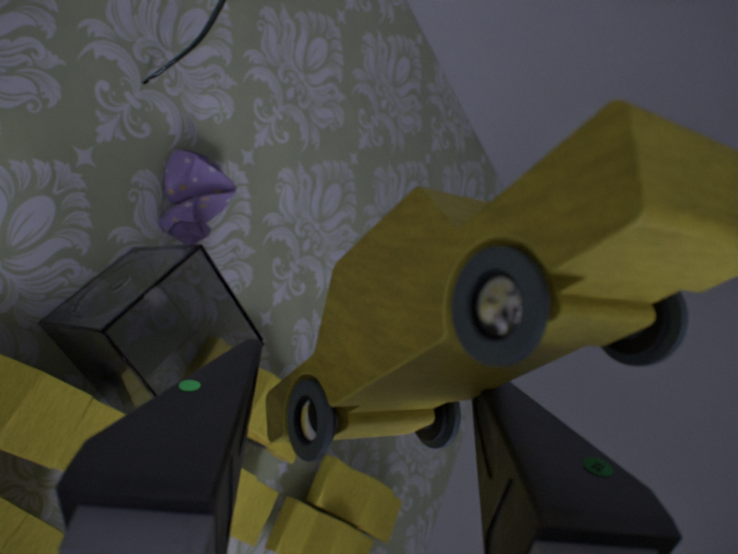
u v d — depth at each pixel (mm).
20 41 335
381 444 601
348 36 552
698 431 593
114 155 379
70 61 356
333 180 539
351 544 506
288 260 497
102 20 371
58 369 354
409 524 642
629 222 75
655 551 106
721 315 651
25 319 339
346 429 140
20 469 338
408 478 639
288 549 471
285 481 499
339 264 133
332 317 134
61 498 97
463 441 724
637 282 95
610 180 78
